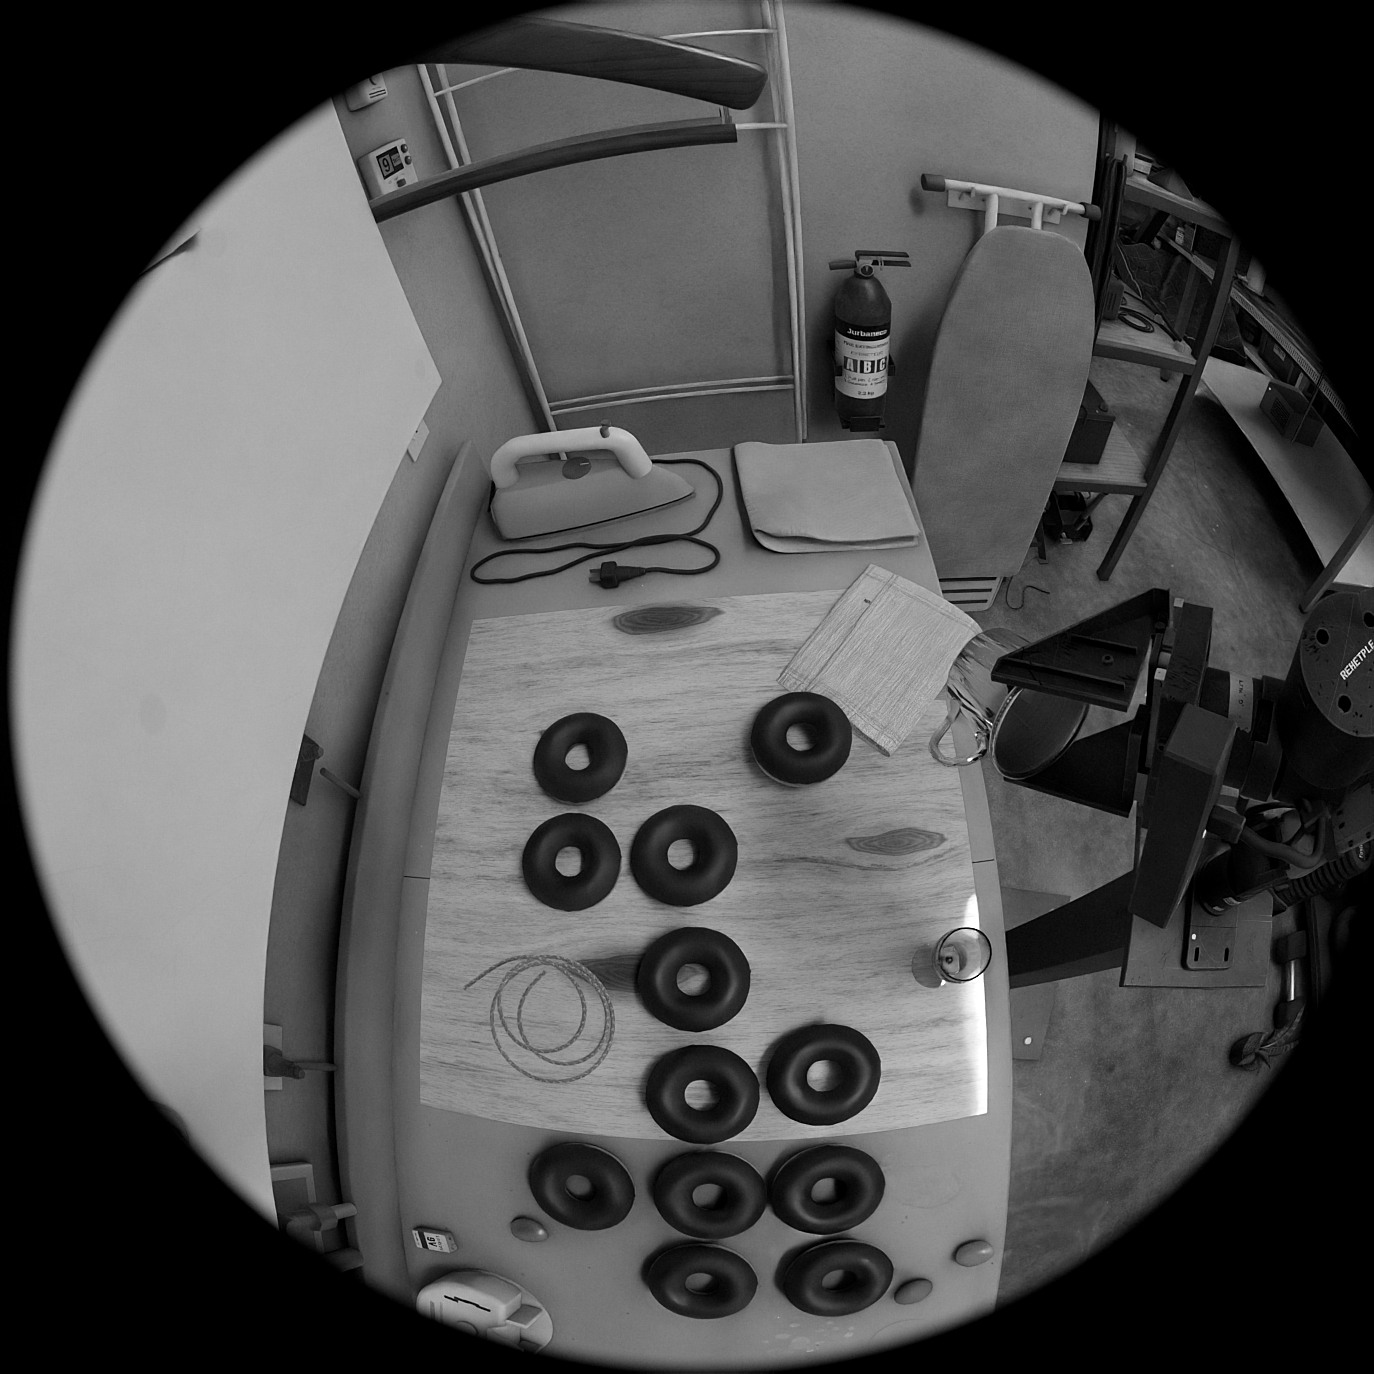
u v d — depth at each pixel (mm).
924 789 627
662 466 916
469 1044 538
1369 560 1430
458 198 797
